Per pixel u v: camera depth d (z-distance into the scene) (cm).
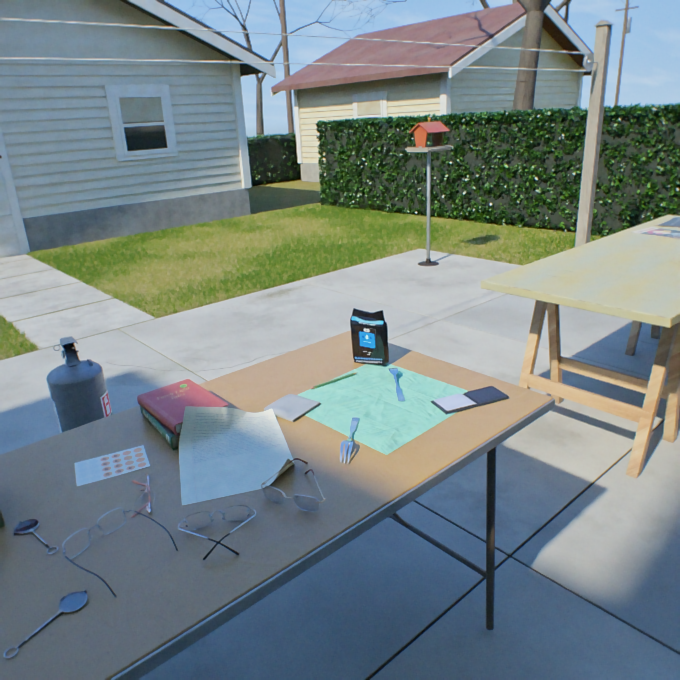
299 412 143.2
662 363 224.2
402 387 155.3
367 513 106.8
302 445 130.4
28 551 101.6
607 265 257.0
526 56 861.4
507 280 242.4
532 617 172.5
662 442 257.5
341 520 105.3
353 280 541.6
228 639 170.8
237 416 139.9
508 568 191.6
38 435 293.0
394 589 185.7
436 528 212.1
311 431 136.1
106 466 126.2
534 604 177.0
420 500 228.0
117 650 81.2
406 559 198.0
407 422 137.5
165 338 418.9
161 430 134.9
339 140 949.5
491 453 146.0
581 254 278.4
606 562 191.7
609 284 229.7
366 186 931.7
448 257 608.3
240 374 169.1
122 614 87.3
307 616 177.3
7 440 289.7
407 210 874.8
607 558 193.3
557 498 224.6
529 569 190.6
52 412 316.5
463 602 179.2
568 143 661.1
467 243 652.8
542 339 379.7
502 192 747.7
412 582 188.1
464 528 211.4
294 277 554.8
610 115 619.2
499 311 436.9
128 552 100.1
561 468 243.1
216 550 99.5
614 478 234.6
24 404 327.7
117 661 79.5
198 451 130.1
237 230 818.8
